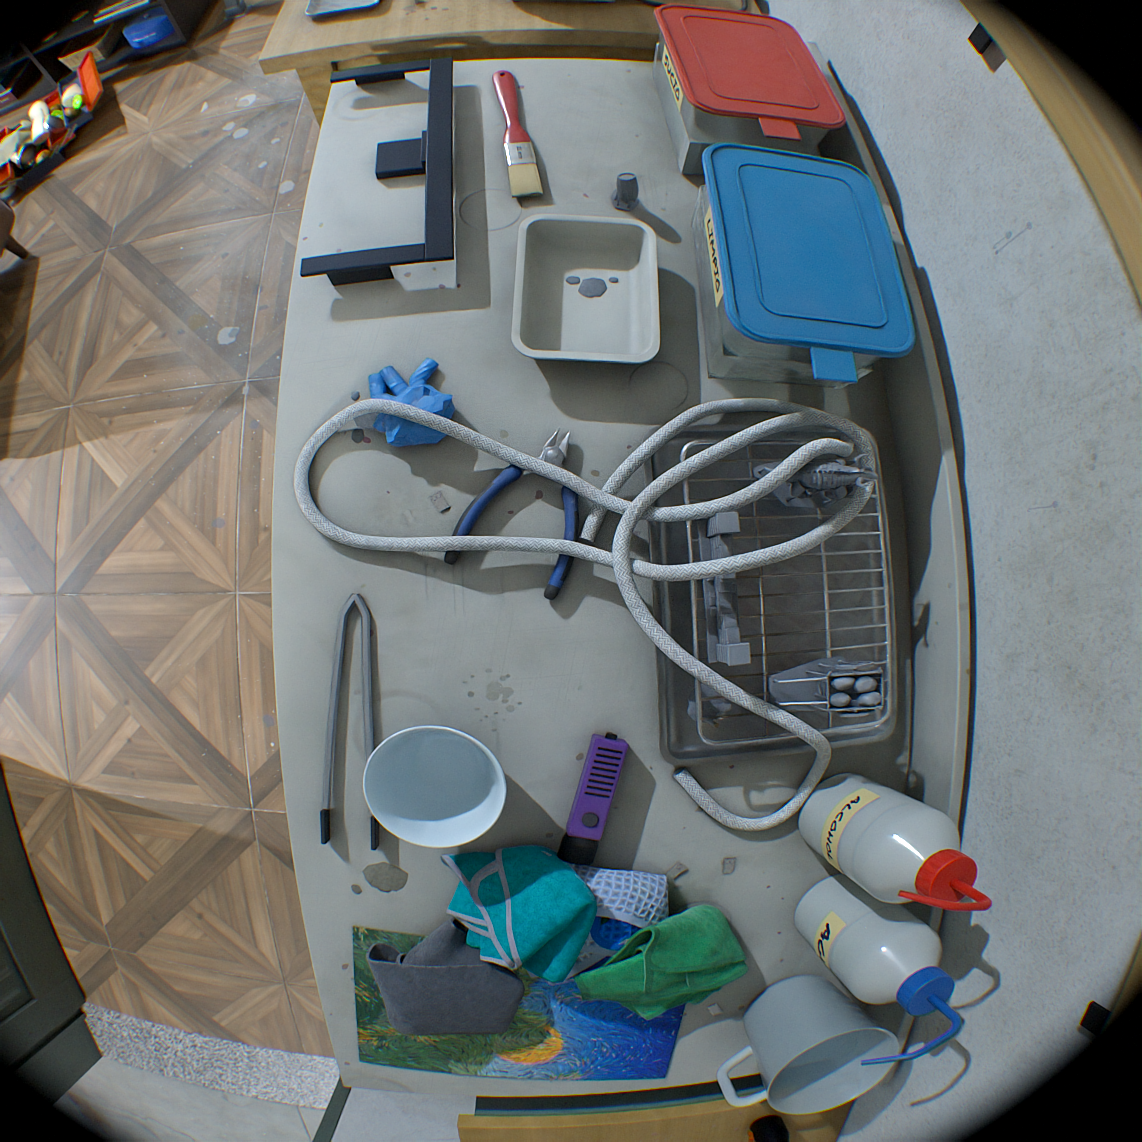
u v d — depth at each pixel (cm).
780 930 45.8
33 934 110.0
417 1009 40.8
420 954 43.1
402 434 46.9
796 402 49.6
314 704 47.4
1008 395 36.6
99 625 126.9
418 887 46.1
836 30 43.4
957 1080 30.0
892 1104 37.0
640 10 54.2
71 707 125.1
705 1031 44.8
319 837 46.4
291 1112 115.2
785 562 48.3
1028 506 35.8
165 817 123.3
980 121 30.2
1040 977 26.7
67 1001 108.9
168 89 141.2
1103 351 26.3
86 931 119.7
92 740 124.6
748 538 44.3
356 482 48.8
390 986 41.4
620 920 42.1
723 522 40.8
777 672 43.4
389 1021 41.6
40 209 137.3
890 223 44.0
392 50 55.7
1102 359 26.6
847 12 39.9
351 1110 96.6
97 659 126.2
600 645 47.9
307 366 49.6
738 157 40.1
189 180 137.1
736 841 46.6
